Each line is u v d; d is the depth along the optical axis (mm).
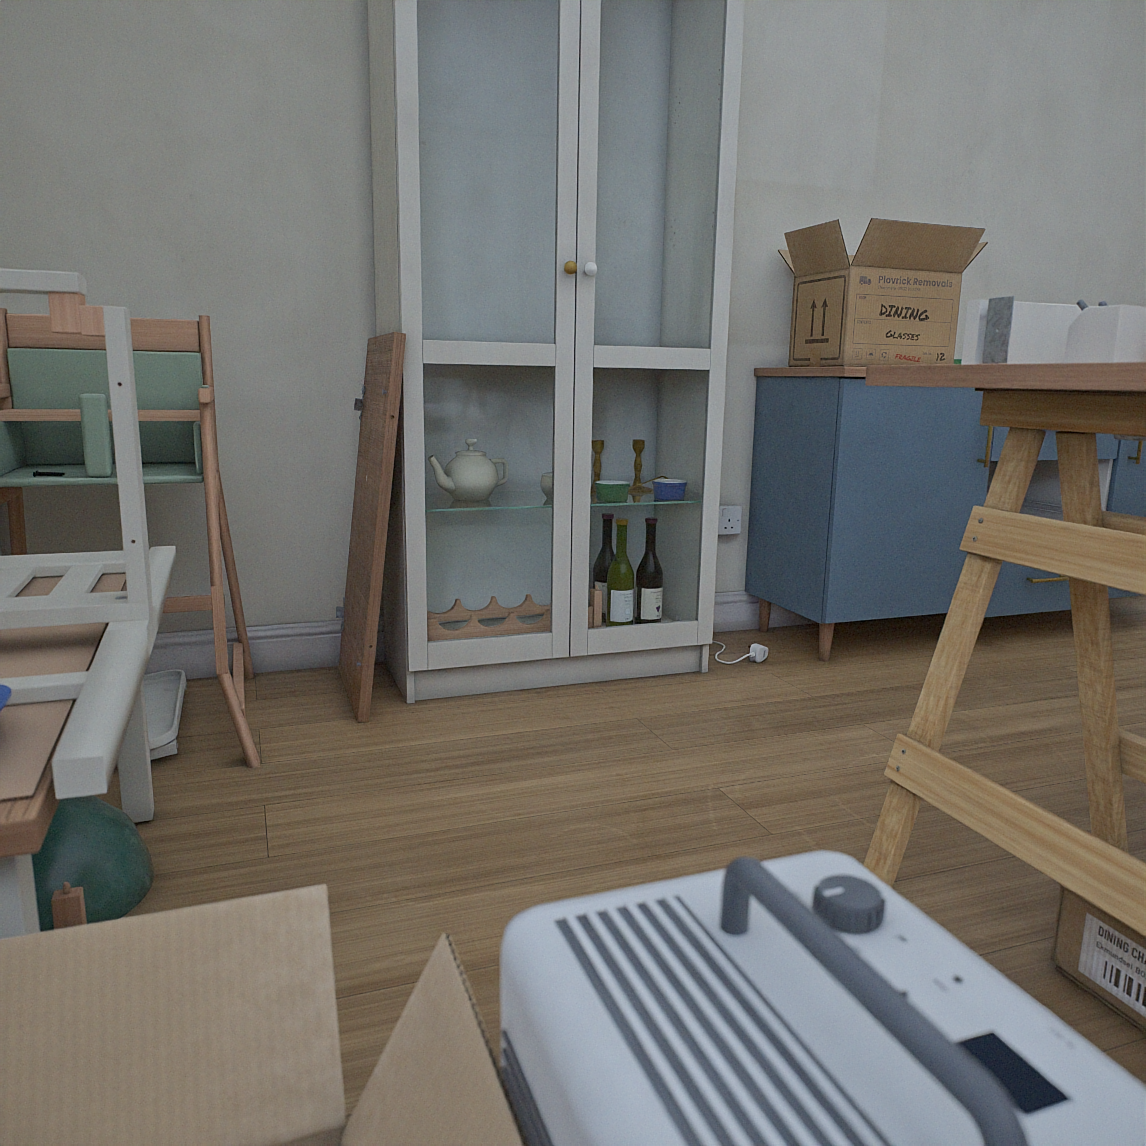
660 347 2160
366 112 2186
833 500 2375
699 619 2346
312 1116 586
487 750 1880
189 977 599
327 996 616
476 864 1438
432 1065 523
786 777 1775
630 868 1434
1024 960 1221
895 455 2406
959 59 2713
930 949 435
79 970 583
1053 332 1150
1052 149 2893
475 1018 506
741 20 2069
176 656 2267
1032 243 2939
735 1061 361
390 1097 550
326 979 620
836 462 2354
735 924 442
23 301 2022
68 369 1896
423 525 2048
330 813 1598
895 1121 333
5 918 682
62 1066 560
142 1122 560
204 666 2295
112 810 1362
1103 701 1196
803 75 2552
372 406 2098
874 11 2588
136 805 1537
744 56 2482
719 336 2206
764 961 424
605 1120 342
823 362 2425
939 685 1174
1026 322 1132
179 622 2270
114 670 856
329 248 2218
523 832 1542
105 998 581
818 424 2415
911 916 462
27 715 809
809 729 2024
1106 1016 1115
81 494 2138
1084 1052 370
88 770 677
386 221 2039
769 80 2521
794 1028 381
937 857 1484
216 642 1790
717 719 2075
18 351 1859
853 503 2390
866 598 2467
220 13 2042
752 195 2571
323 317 2244
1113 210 3026
